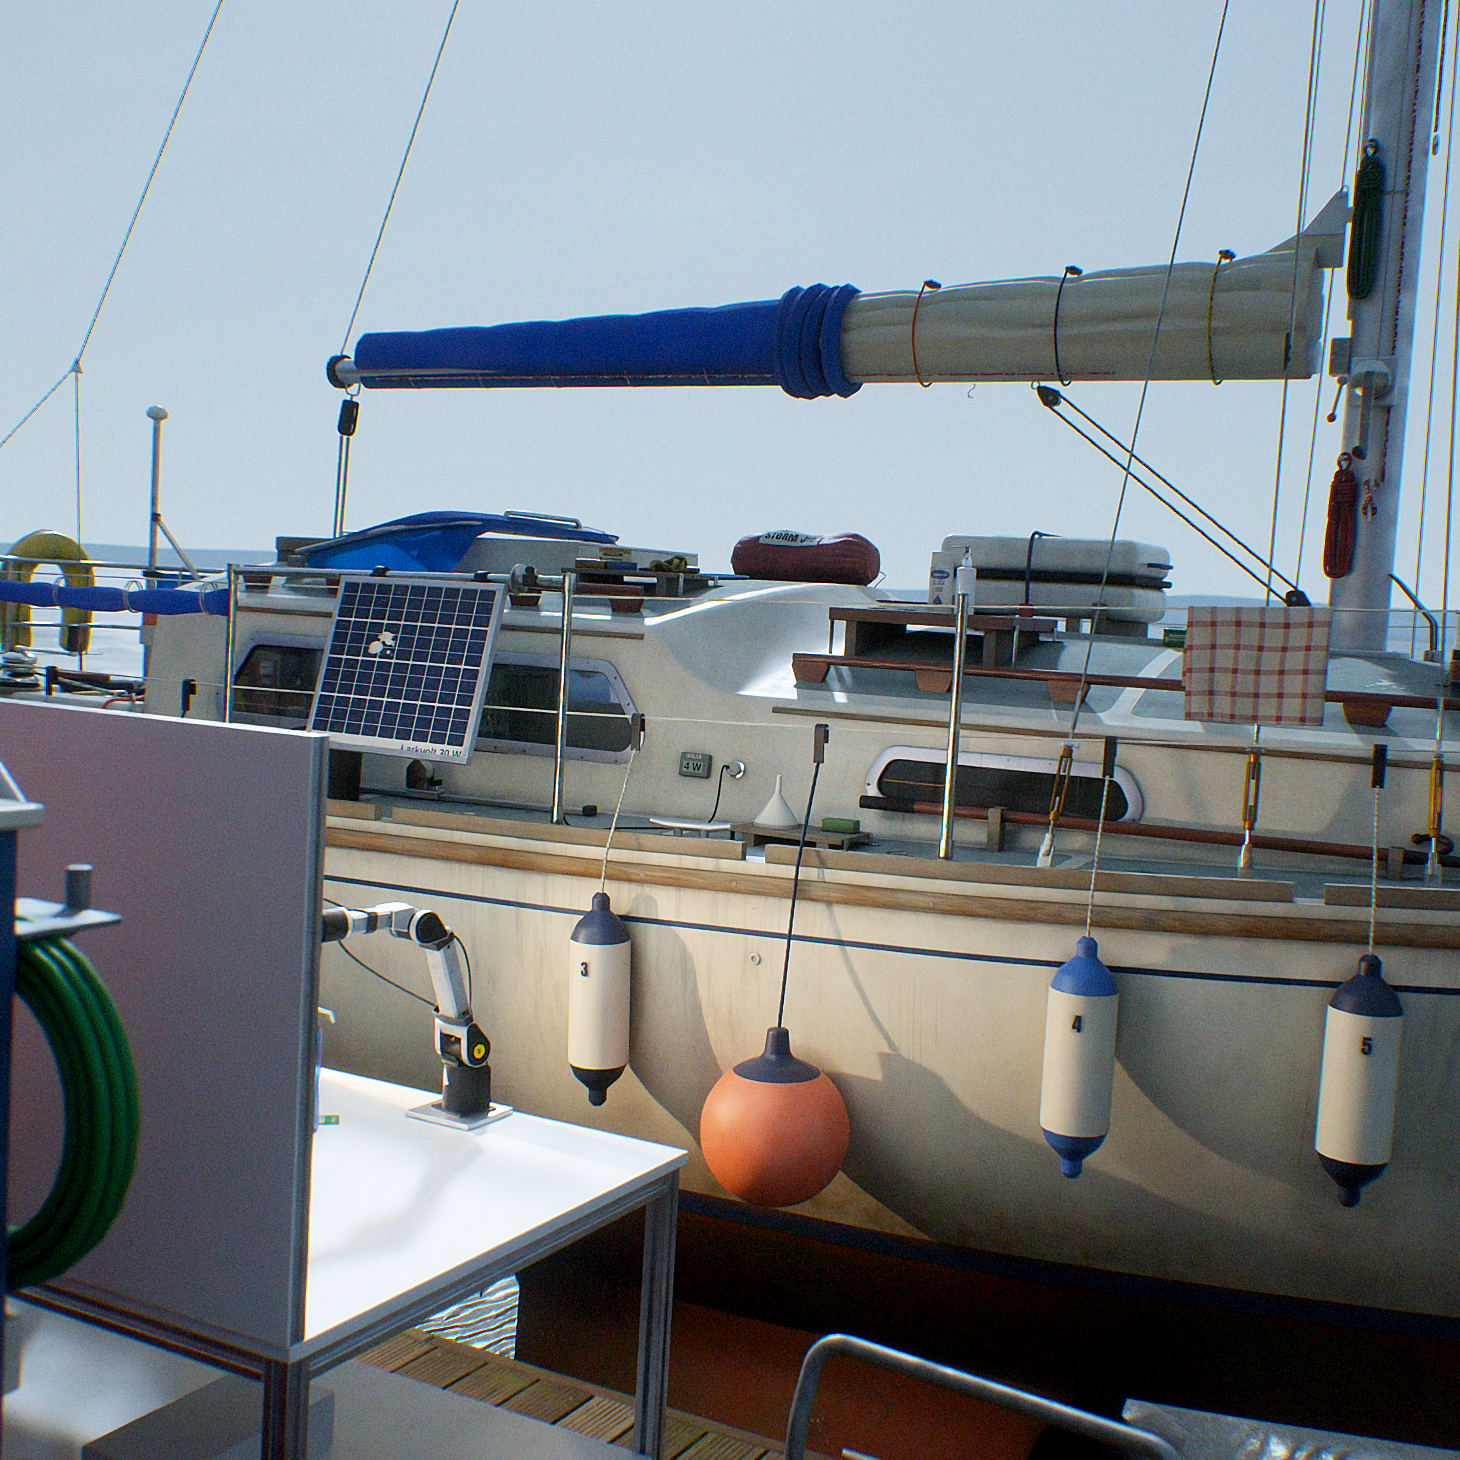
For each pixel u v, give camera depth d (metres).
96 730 2.438
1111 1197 3.976
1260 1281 4.001
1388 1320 3.989
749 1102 3.889
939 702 4.492
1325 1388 4.272
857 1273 4.449
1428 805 3.973
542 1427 3.340
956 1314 4.441
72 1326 3.664
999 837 4.244
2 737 2.528
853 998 4.037
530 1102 4.587
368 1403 3.397
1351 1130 3.540
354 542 5.673
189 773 2.358
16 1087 2.544
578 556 5.551
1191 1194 3.908
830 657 4.675
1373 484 4.694
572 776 4.888
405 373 6.251
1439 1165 3.720
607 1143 3.266
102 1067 1.617
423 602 4.546
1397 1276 3.893
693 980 4.212
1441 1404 4.212
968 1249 4.211
